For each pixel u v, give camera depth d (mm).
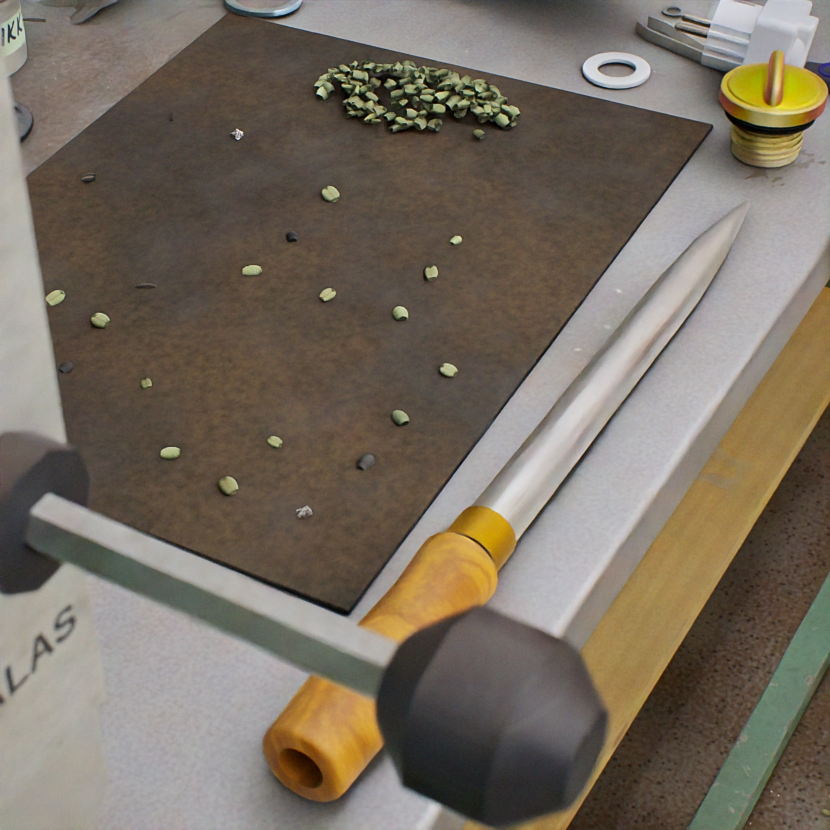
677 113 952
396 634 627
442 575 651
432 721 293
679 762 1685
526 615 676
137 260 869
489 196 895
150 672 665
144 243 880
